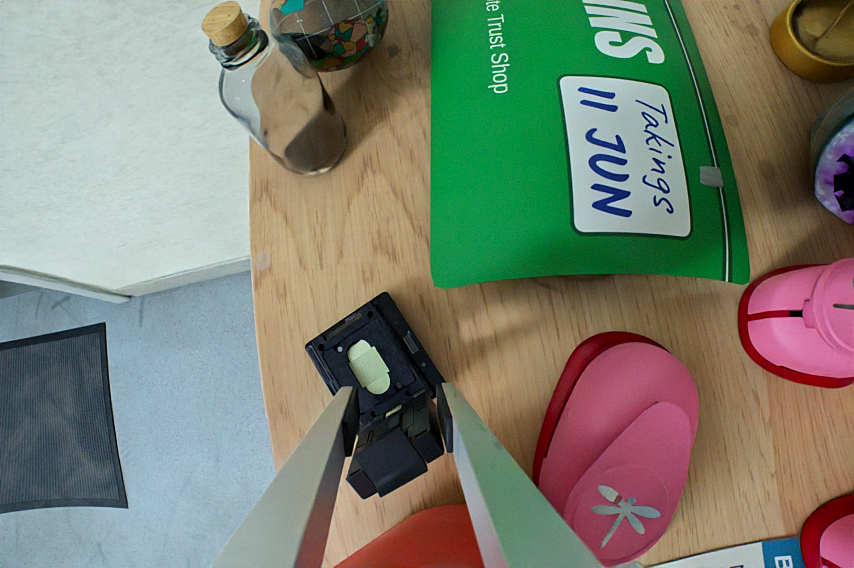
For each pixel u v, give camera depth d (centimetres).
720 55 19.8
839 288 11.9
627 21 17.2
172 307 99.8
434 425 13.2
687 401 13.7
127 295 101.5
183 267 88.9
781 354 15.0
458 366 18.6
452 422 11.8
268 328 19.7
